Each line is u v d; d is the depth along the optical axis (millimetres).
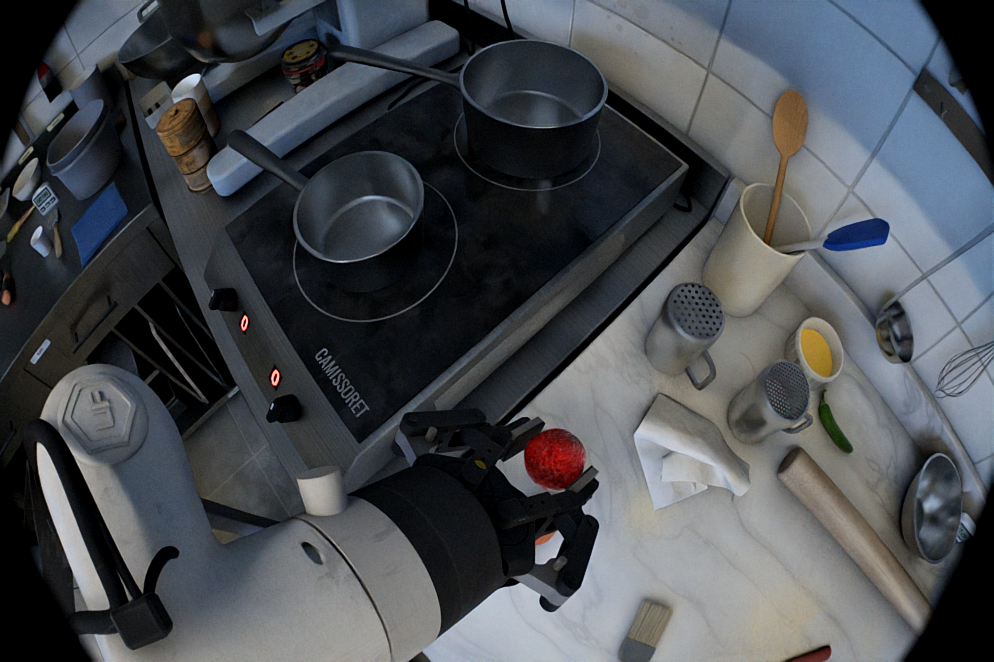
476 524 194
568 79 606
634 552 481
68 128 673
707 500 505
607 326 651
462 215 551
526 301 508
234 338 532
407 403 458
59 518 89
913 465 500
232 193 683
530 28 765
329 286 509
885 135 378
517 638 439
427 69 547
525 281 514
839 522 440
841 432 511
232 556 130
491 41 837
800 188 540
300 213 476
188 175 665
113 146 731
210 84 768
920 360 474
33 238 627
